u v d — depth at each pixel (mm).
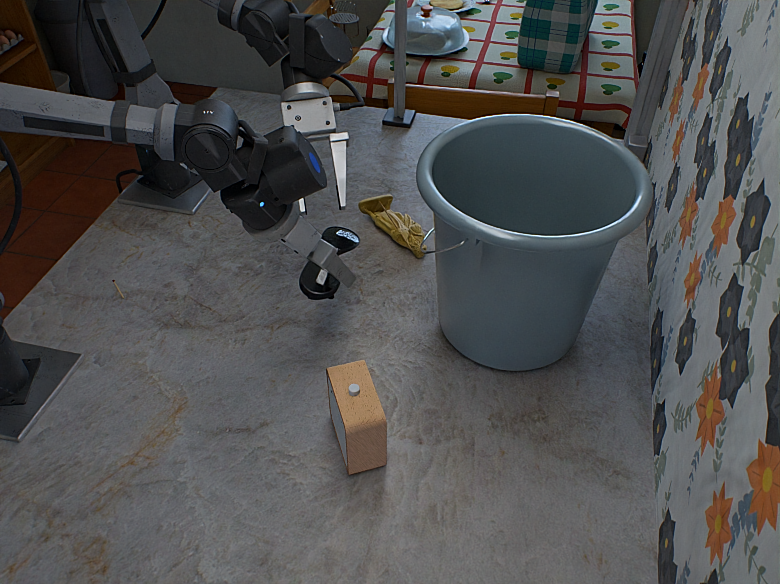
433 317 1048
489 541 788
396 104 1444
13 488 831
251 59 3262
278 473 849
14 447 873
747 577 522
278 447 876
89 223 2606
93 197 2727
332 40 947
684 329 831
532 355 934
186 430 894
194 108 705
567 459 868
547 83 1840
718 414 653
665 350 909
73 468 851
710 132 874
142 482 838
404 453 872
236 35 3196
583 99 1817
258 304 1064
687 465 723
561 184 987
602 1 2276
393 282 1104
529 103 1549
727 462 607
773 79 665
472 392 944
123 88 3386
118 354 987
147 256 1144
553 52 1838
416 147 1399
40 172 2844
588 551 781
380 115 1492
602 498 829
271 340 1010
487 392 944
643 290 1097
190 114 695
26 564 763
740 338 629
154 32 3282
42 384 934
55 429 893
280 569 762
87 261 1133
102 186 2782
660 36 1239
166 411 915
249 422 904
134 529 794
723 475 611
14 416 895
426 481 843
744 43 790
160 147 684
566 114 1852
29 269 2413
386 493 831
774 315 558
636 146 1347
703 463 672
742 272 655
